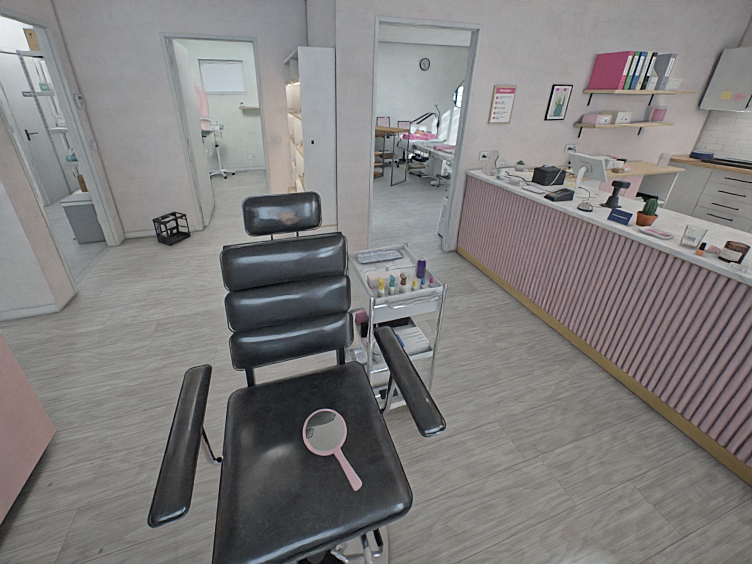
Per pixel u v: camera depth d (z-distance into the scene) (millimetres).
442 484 1310
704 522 1201
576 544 1139
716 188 3226
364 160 2577
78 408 1610
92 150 2980
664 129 3504
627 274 1678
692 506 1247
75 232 3265
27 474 1233
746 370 1280
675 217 1832
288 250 968
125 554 1105
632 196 3158
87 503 1240
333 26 2198
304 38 3241
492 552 1117
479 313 2332
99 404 1631
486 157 2862
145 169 3269
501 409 1624
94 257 3063
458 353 1971
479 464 1382
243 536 683
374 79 2344
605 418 1584
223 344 2025
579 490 1295
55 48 2576
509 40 2551
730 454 1357
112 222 3206
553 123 3009
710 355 1383
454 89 7137
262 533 688
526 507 1240
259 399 986
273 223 951
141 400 1654
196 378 828
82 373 1808
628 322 1699
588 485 1311
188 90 3525
